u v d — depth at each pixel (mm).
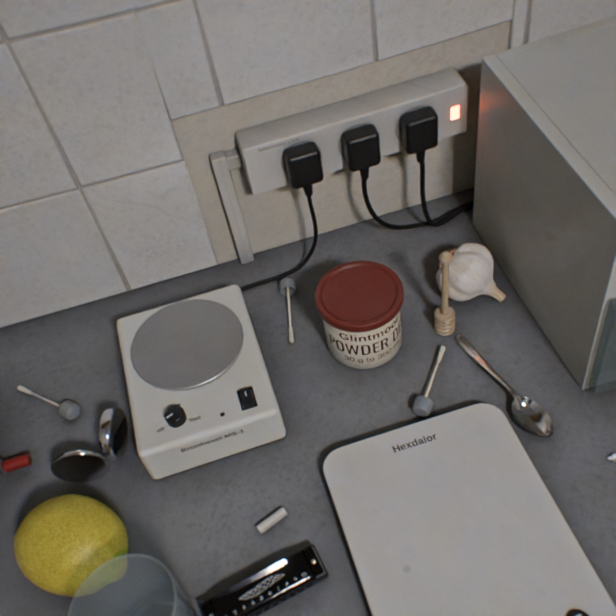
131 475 731
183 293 870
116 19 657
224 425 694
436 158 874
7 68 663
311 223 891
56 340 849
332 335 750
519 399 718
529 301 783
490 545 628
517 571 613
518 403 718
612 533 642
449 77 778
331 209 884
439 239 873
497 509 646
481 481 663
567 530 629
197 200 821
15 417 791
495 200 789
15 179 739
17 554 639
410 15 730
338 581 643
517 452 676
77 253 822
